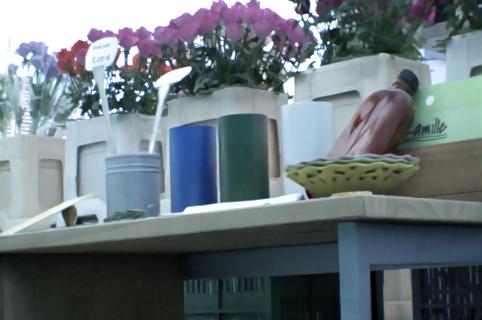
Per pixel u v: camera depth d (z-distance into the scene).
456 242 1.279
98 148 2.805
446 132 1.432
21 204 3.010
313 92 2.281
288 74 2.320
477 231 1.320
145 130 2.783
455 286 1.781
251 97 2.479
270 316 2.047
